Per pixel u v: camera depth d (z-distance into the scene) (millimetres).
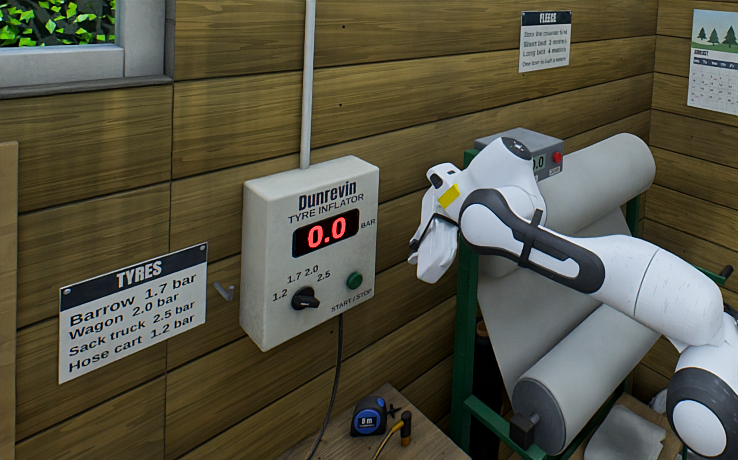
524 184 897
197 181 875
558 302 1404
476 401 1167
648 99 2249
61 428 753
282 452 1027
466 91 1367
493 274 1199
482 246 789
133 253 809
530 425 1062
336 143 1078
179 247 860
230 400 941
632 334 1324
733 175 2048
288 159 997
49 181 726
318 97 1038
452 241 897
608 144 1642
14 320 693
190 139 862
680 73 2191
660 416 1728
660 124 2247
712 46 2100
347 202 983
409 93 1218
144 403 834
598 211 1440
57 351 744
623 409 1691
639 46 2146
